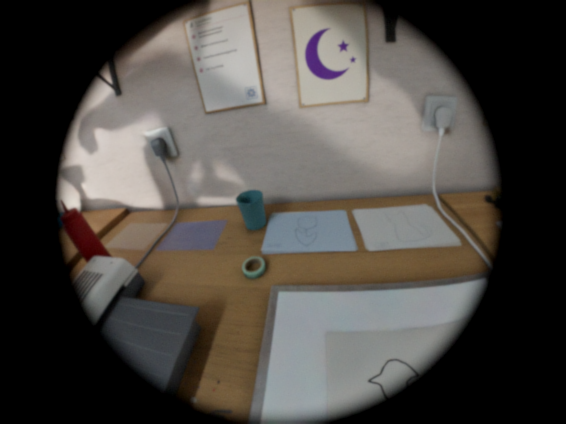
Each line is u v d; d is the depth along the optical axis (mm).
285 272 368
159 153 522
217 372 234
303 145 503
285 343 236
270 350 233
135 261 446
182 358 237
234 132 504
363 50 372
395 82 400
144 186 631
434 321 222
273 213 542
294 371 206
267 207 577
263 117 477
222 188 601
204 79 437
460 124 421
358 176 532
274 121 479
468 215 416
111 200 685
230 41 389
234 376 229
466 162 468
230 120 489
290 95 443
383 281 320
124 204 687
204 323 299
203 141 526
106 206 706
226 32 380
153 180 614
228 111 477
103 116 509
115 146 560
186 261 428
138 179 618
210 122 496
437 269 317
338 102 436
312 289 301
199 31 381
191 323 262
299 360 216
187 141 531
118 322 266
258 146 518
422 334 211
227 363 244
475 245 332
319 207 539
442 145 456
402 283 283
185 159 561
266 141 508
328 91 426
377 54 375
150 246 490
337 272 351
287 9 349
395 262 348
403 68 382
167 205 663
